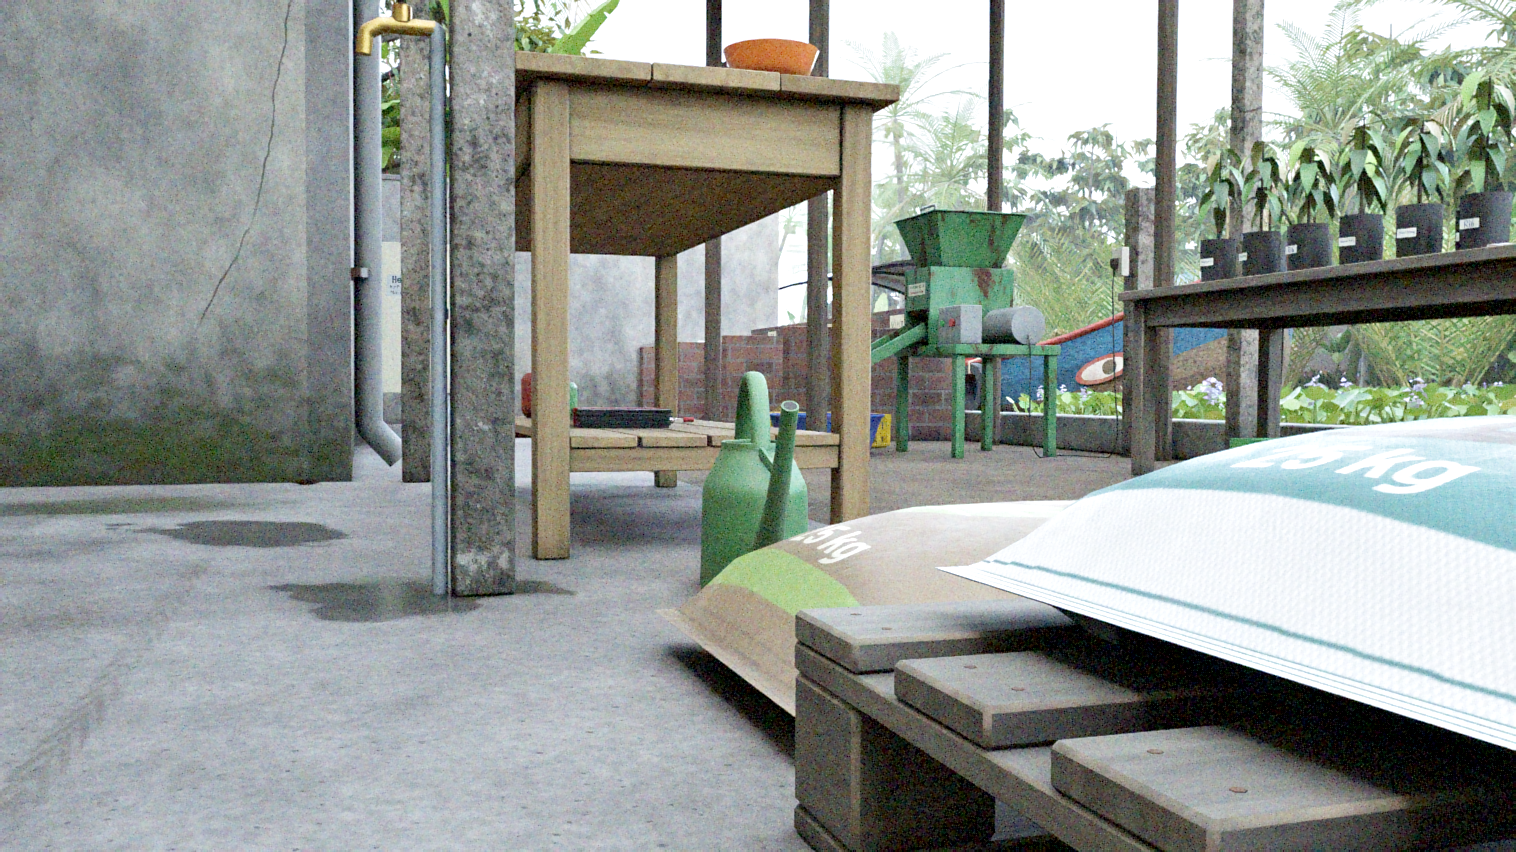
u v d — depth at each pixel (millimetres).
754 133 2087
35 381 3365
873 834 688
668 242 3128
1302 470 571
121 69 3403
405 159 3554
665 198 2402
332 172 3579
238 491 3264
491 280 1632
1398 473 530
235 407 3521
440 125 1635
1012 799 516
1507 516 464
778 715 1054
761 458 1624
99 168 3395
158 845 749
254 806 819
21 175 3338
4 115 3321
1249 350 4468
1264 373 4181
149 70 3424
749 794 848
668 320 3448
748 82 2032
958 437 4977
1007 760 528
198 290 3481
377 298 3716
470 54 1614
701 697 1114
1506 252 2696
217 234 3491
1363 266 3080
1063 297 30872
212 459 3506
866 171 2138
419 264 3575
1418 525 481
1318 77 28801
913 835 695
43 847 745
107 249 3407
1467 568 452
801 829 764
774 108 2096
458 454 1627
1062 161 48757
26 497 3060
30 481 3369
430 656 1278
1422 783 436
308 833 770
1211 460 653
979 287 5328
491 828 781
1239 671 555
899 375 5487
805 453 2132
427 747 955
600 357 9661
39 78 3343
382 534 2330
